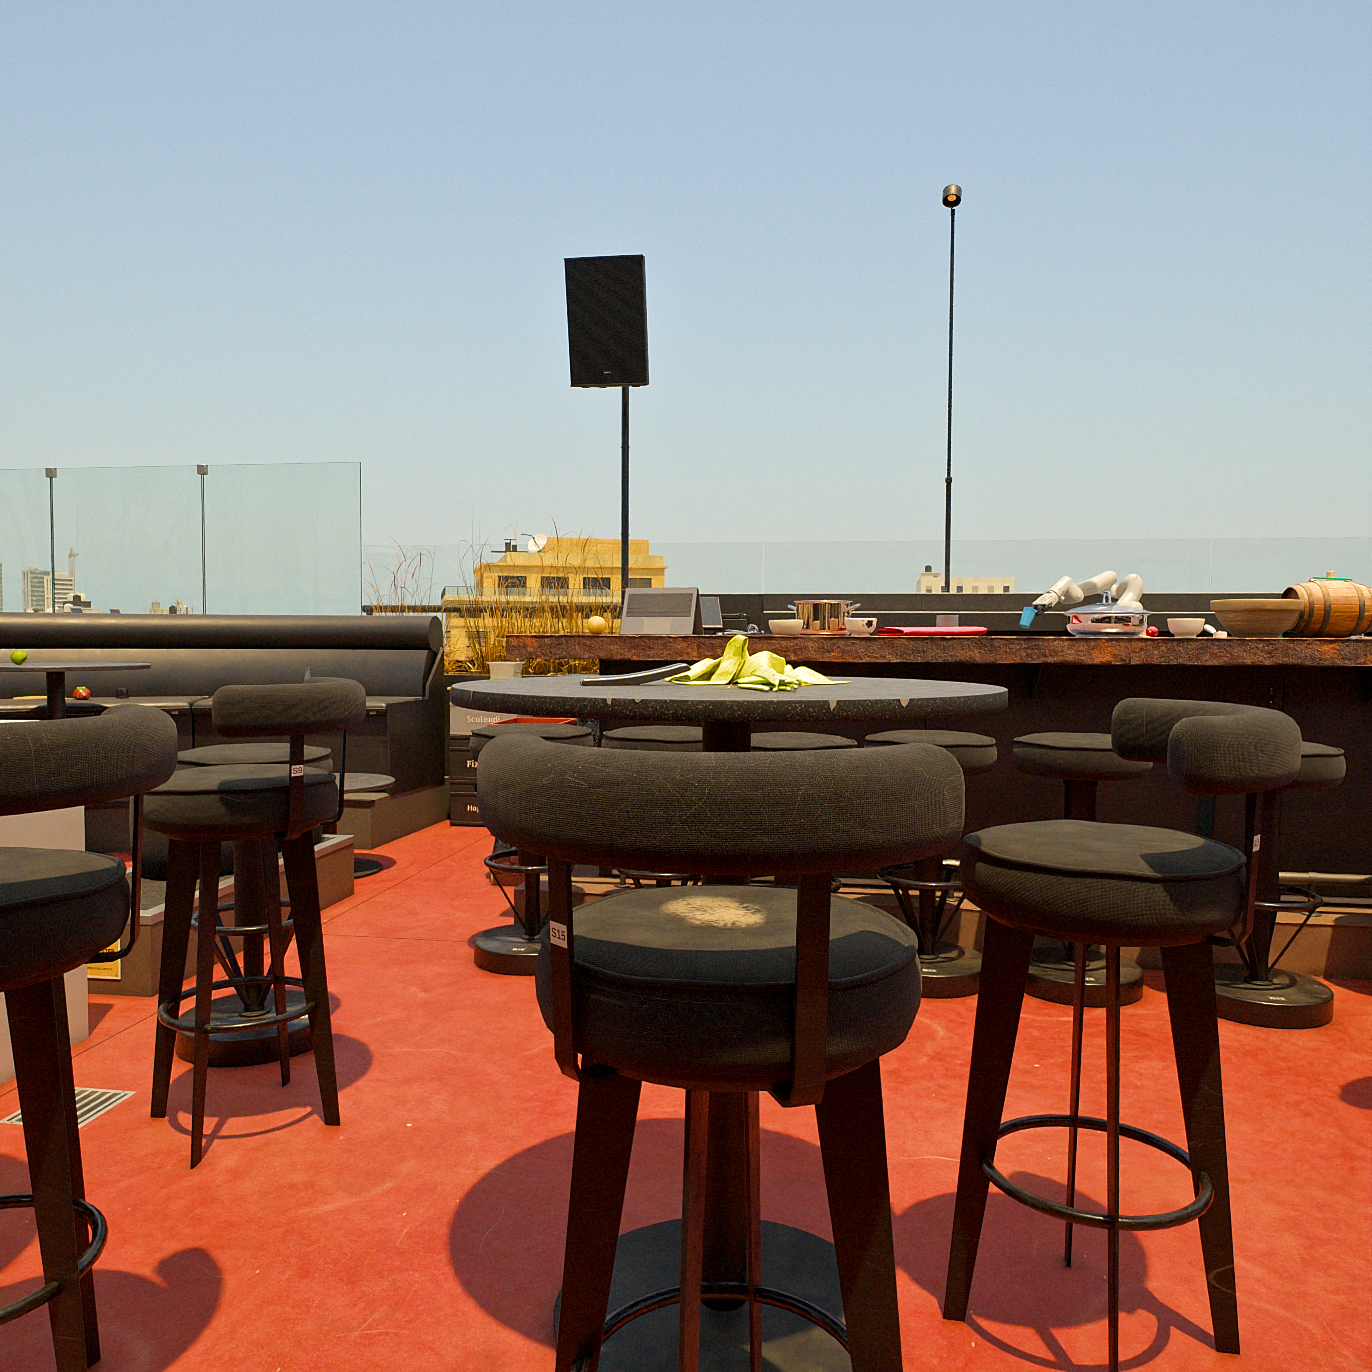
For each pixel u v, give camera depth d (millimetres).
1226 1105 2543
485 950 3535
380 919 4170
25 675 5833
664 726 3687
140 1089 2602
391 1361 1632
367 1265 1880
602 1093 1224
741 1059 979
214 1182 2162
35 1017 1354
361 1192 2126
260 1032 2781
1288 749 1459
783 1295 1341
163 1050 2442
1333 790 3714
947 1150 2313
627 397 6644
